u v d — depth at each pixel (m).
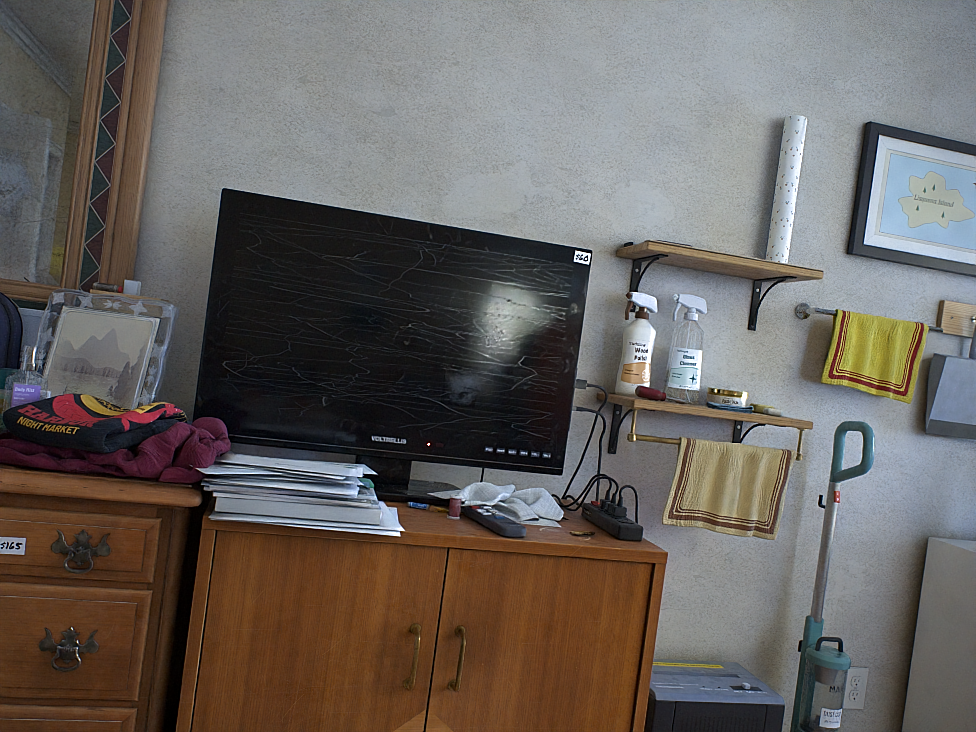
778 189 2.071
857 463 2.208
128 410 1.428
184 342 1.806
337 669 1.376
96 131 1.714
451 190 1.925
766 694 1.896
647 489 2.072
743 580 2.146
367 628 1.384
